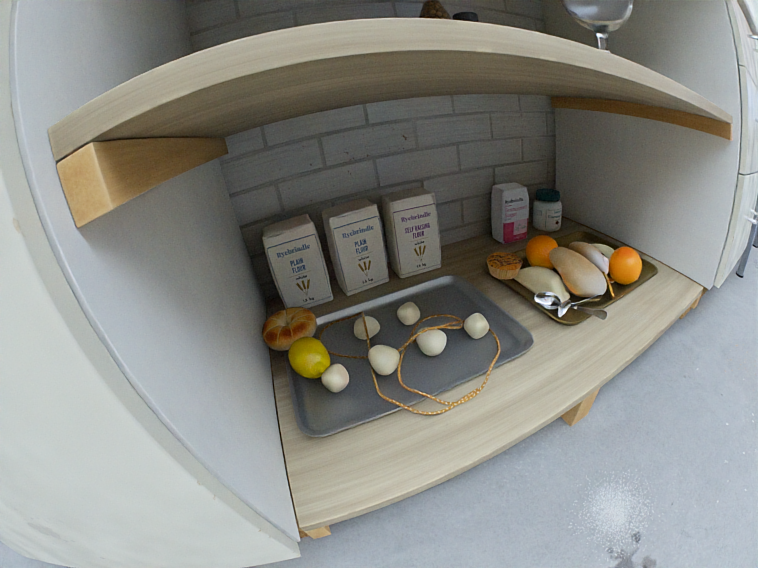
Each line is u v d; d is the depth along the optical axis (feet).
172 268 0.732
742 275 1.900
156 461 0.434
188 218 0.968
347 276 2.153
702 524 0.639
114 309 0.417
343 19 1.636
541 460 1.332
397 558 1.074
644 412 1.333
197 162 0.938
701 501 0.740
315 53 0.351
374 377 1.523
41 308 0.259
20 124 0.186
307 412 1.404
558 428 1.457
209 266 1.102
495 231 2.584
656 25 0.995
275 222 2.214
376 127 2.112
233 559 0.719
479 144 2.419
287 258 1.962
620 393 1.503
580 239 2.408
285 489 1.026
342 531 1.221
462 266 2.338
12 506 0.347
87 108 0.266
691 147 1.276
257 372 1.356
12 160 0.186
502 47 0.414
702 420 1.096
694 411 1.172
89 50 0.326
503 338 1.605
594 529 0.933
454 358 1.555
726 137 0.921
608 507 0.992
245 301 1.609
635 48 1.294
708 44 0.695
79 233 0.346
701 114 0.975
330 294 2.203
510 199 2.338
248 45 0.316
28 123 0.201
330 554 1.122
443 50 0.397
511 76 0.790
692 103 0.636
